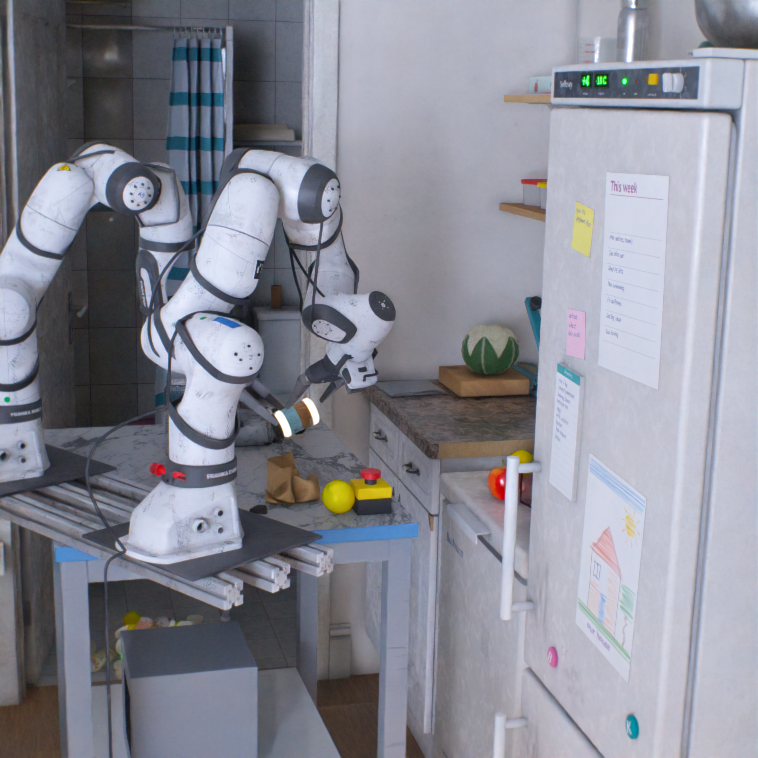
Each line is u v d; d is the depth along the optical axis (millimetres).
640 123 1822
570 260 2091
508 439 3062
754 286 1711
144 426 3114
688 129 1683
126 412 5645
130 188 2465
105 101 5343
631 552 1894
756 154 1671
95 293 5503
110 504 2390
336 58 3440
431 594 3114
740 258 1698
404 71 3508
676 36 3018
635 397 1867
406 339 3674
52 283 3971
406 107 3530
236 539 2165
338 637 3809
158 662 2773
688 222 1692
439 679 3058
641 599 1867
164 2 5316
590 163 1999
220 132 4674
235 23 5403
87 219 5428
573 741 2137
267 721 3063
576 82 2040
